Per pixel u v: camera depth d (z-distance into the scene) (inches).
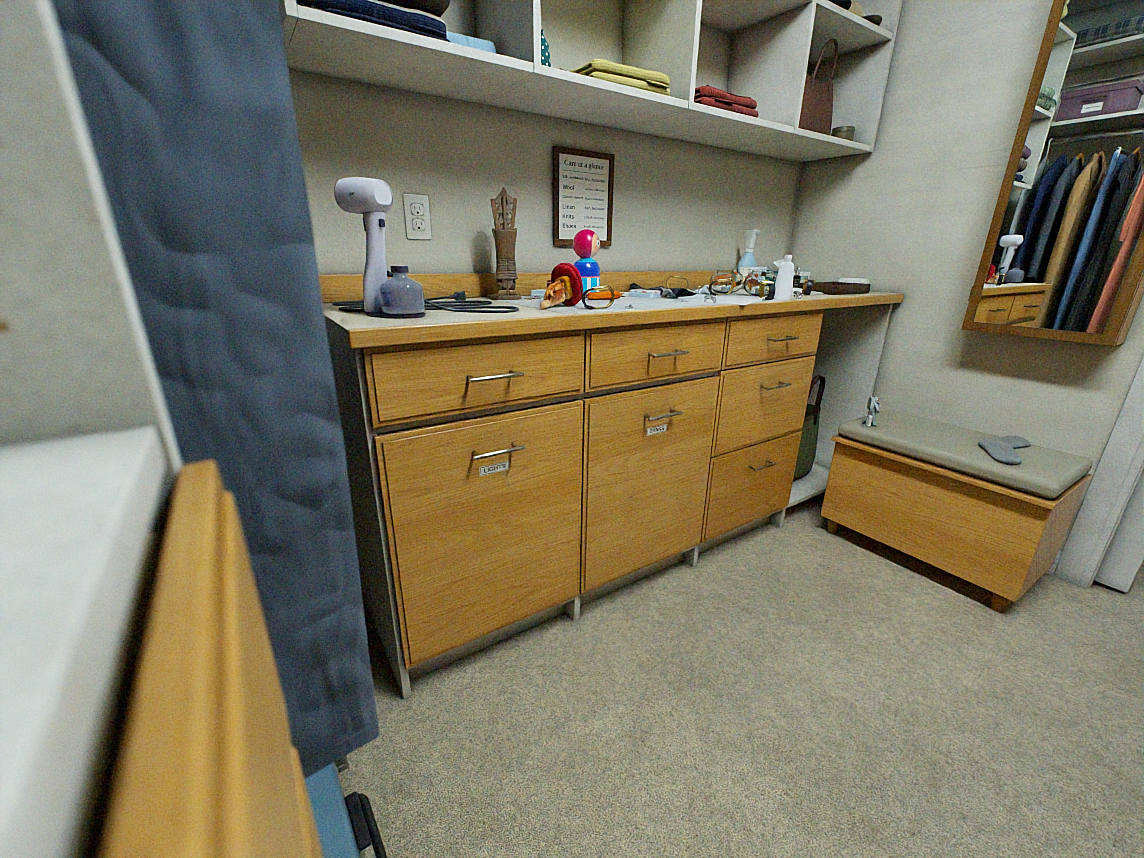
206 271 12.87
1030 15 60.05
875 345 80.32
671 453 57.58
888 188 75.94
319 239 49.81
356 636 18.78
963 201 68.65
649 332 50.18
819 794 39.67
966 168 67.73
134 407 8.11
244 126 12.51
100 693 4.04
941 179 70.25
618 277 70.19
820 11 63.19
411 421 39.20
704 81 69.95
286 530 16.09
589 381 47.94
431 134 52.65
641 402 52.45
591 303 54.03
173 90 11.54
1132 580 62.78
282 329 14.32
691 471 60.66
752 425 64.97
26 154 6.69
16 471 6.55
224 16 11.75
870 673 51.27
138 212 11.78
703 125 62.15
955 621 58.79
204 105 11.94
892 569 68.43
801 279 85.66
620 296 62.55
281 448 15.22
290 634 17.20
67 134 6.84
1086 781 40.95
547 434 46.81
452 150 54.26
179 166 11.97
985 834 37.07
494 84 48.05
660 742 43.71
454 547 44.73
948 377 73.90
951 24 66.29
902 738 44.39
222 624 5.83
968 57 65.47
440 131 53.05
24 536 5.09
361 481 44.65
